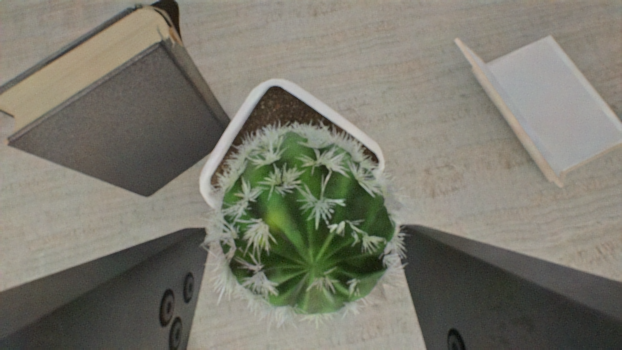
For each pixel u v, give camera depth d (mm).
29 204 421
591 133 409
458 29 469
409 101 441
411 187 408
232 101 451
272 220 76
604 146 404
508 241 386
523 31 464
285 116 160
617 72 441
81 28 494
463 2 481
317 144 88
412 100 441
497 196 401
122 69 241
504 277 54
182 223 406
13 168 435
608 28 460
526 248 383
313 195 76
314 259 79
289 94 156
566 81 430
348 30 475
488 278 58
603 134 408
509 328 53
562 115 417
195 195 416
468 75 448
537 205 396
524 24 467
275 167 78
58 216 415
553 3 475
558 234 386
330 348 362
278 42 474
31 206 420
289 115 160
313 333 366
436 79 448
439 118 432
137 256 66
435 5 482
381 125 432
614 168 405
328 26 479
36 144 244
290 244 80
